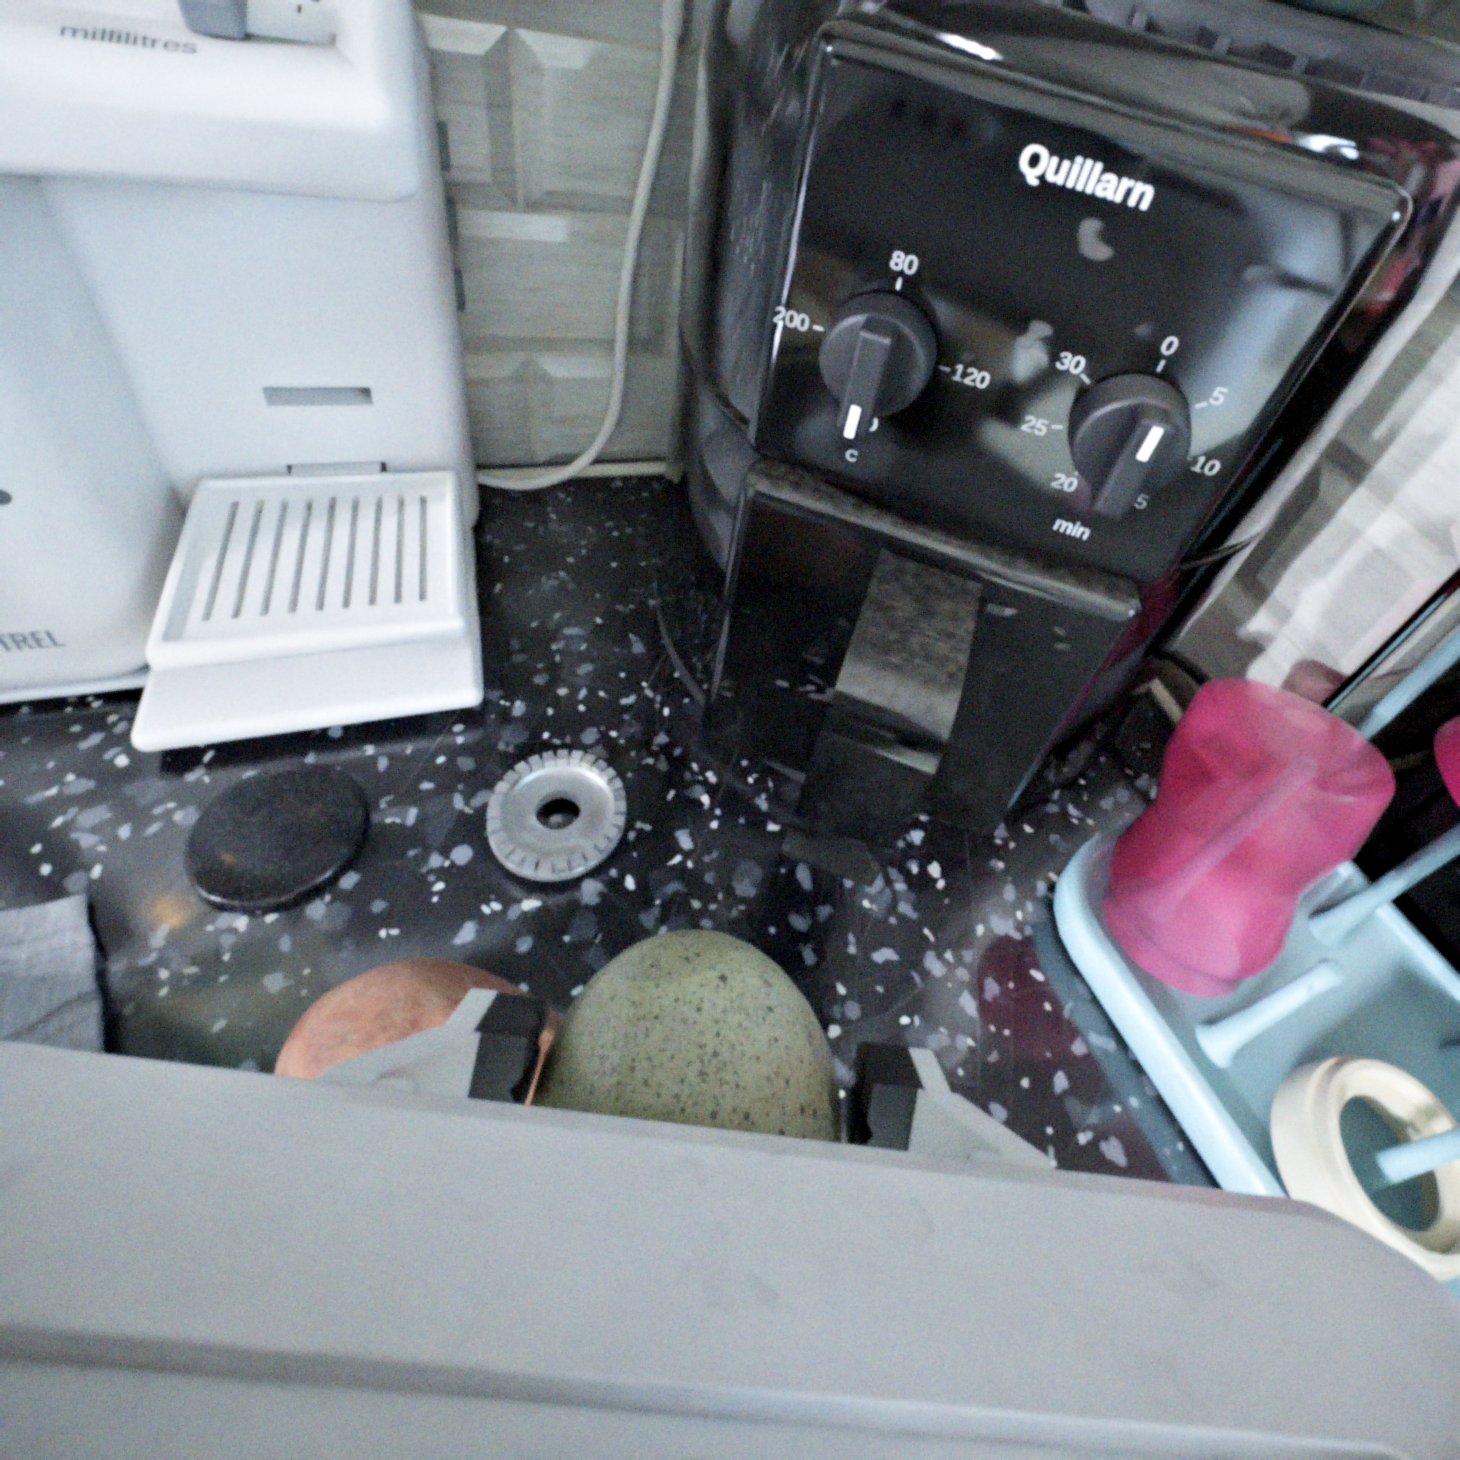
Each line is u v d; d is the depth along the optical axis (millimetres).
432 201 310
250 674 332
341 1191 85
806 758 332
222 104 185
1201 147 166
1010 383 208
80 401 280
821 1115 141
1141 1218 104
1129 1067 308
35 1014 248
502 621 402
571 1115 105
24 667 301
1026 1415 74
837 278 202
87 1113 89
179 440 335
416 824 319
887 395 205
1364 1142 288
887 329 186
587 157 380
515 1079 135
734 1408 71
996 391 210
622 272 406
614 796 329
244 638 287
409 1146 93
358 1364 68
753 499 254
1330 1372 86
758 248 234
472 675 355
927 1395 75
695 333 284
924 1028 303
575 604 421
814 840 263
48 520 270
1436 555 332
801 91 204
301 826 303
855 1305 83
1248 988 322
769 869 336
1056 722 281
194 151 192
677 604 362
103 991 259
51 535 273
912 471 232
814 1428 72
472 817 326
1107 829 386
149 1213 78
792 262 203
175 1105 92
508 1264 80
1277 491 260
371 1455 63
